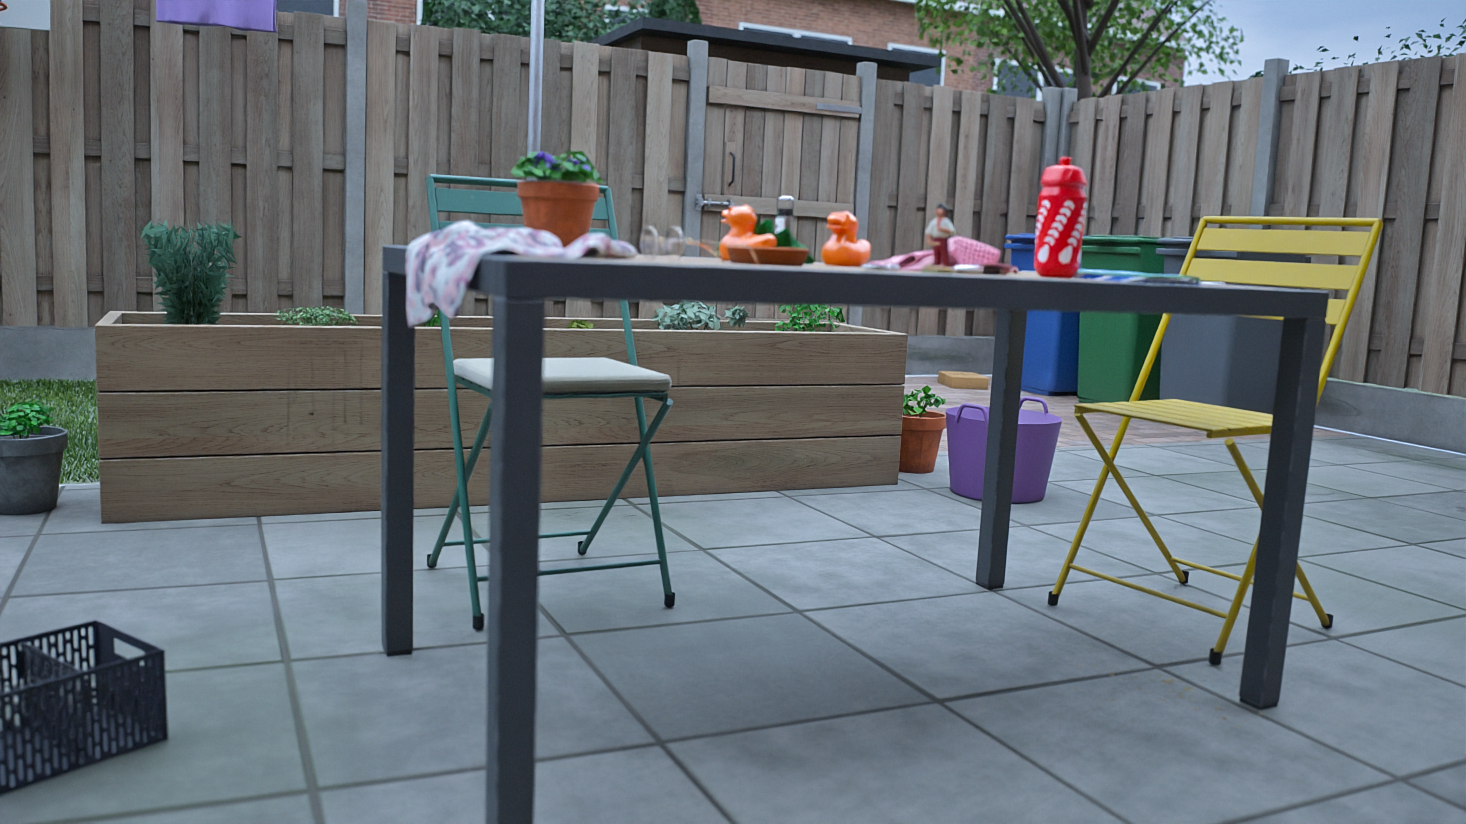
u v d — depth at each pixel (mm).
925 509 3445
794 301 1439
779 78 6574
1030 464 3546
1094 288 1653
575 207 1799
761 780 1634
